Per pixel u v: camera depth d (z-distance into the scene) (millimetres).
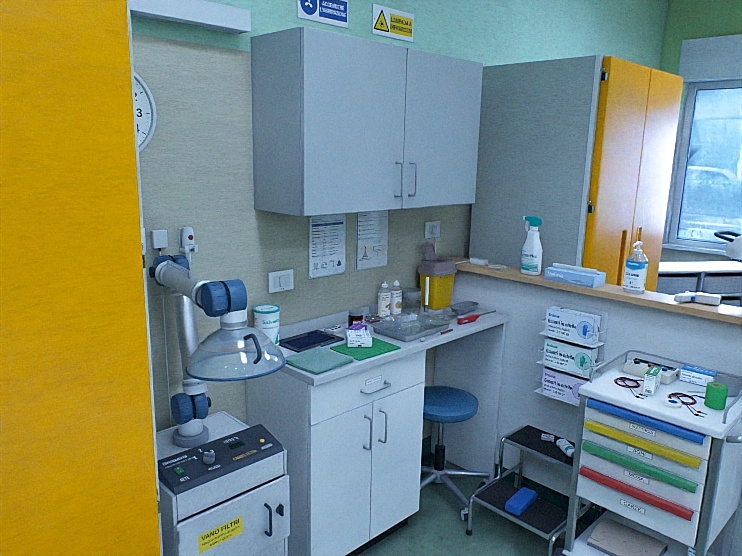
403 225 2848
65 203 1093
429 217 2976
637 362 2253
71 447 1176
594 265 2743
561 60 2661
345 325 2620
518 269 2843
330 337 2418
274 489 1894
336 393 2121
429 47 2771
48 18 1024
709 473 1857
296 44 1927
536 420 2813
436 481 2862
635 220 2995
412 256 2934
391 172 2287
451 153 2526
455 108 2495
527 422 2851
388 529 2584
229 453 1834
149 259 1980
